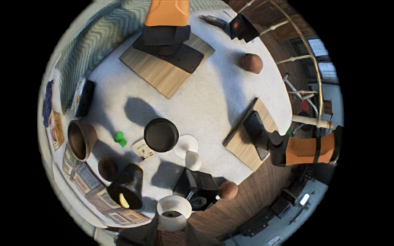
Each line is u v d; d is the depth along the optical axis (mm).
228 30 303
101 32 186
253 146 347
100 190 251
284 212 948
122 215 275
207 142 332
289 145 188
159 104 293
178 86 280
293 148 172
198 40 274
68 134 151
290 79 1220
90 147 189
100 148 268
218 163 348
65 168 164
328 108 693
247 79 335
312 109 1666
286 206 1024
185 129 313
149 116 290
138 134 289
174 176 322
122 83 264
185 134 315
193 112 314
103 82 249
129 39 246
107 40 205
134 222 288
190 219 1109
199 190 326
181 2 70
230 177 364
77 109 176
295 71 1275
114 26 198
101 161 227
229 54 314
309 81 1394
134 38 250
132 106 278
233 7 412
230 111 333
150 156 290
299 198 802
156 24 109
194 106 313
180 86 282
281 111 389
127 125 281
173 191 318
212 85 314
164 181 317
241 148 337
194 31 283
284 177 1501
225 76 318
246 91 338
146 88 281
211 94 317
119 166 286
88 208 236
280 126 396
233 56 318
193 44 273
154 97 288
